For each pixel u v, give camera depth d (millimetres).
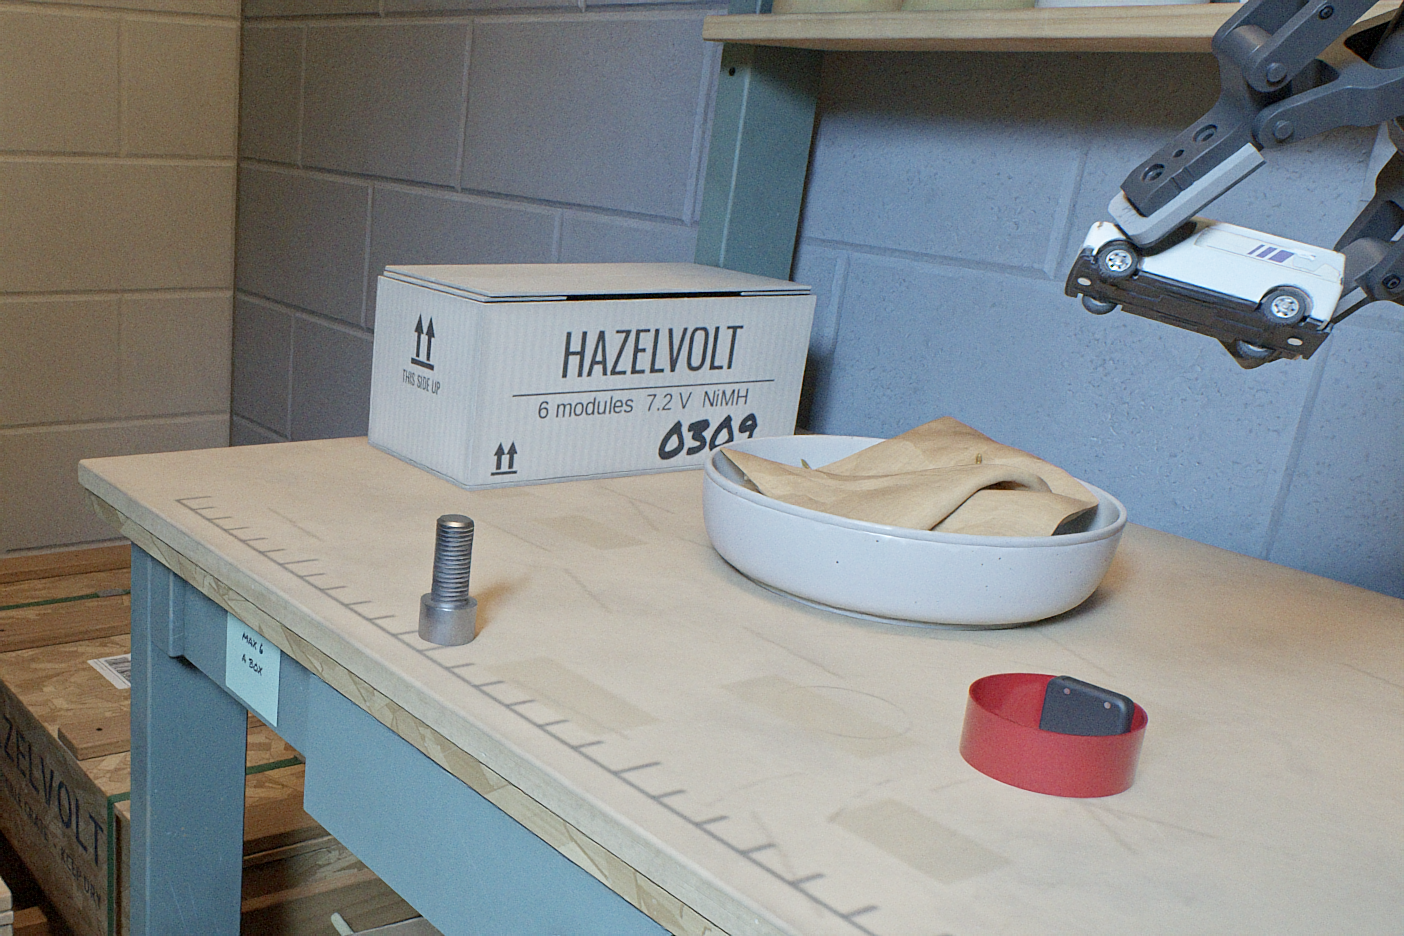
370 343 2001
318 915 1458
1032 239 1129
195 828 1162
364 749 779
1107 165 1070
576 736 651
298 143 2101
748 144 1224
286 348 2215
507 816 671
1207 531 1042
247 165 2250
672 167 1456
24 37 2052
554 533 954
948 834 579
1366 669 783
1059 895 537
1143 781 635
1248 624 846
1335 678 768
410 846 750
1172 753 665
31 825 1835
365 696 754
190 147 2227
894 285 1245
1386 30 407
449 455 1060
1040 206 1120
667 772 620
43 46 2069
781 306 1124
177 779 1138
